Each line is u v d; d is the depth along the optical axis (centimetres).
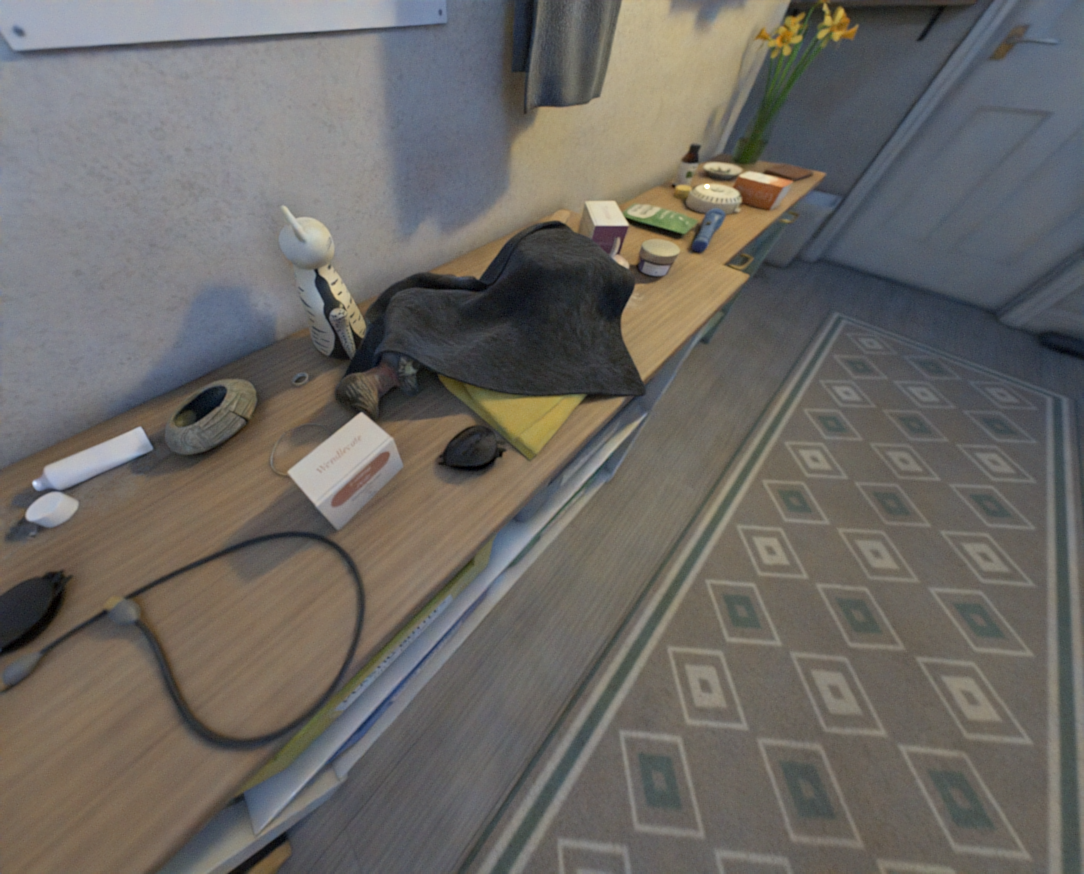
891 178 178.5
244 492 35.9
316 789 61.4
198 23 31.0
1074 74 133.3
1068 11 129.1
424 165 53.6
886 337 163.3
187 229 38.6
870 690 80.9
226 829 40.9
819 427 130.4
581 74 53.9
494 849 67.0
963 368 148.7
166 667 26.1
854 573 97.3
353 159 46.3
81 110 29.6
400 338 40.9
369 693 52.7
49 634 28.0
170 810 21.6
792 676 82.9
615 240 58.4
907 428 129.0
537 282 46.6
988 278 170.9
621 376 44.8
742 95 119.4
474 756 75.8
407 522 33.3
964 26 141.0
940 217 173.4
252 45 34.3
